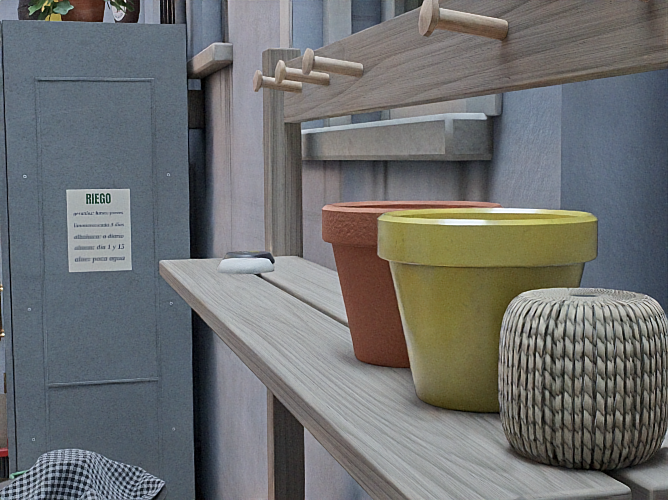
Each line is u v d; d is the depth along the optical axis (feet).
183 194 8.425
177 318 8.497
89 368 8.345
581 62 2.003
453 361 1.765
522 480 1.406
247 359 2.473
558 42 2.091
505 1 2.326
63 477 6.974
